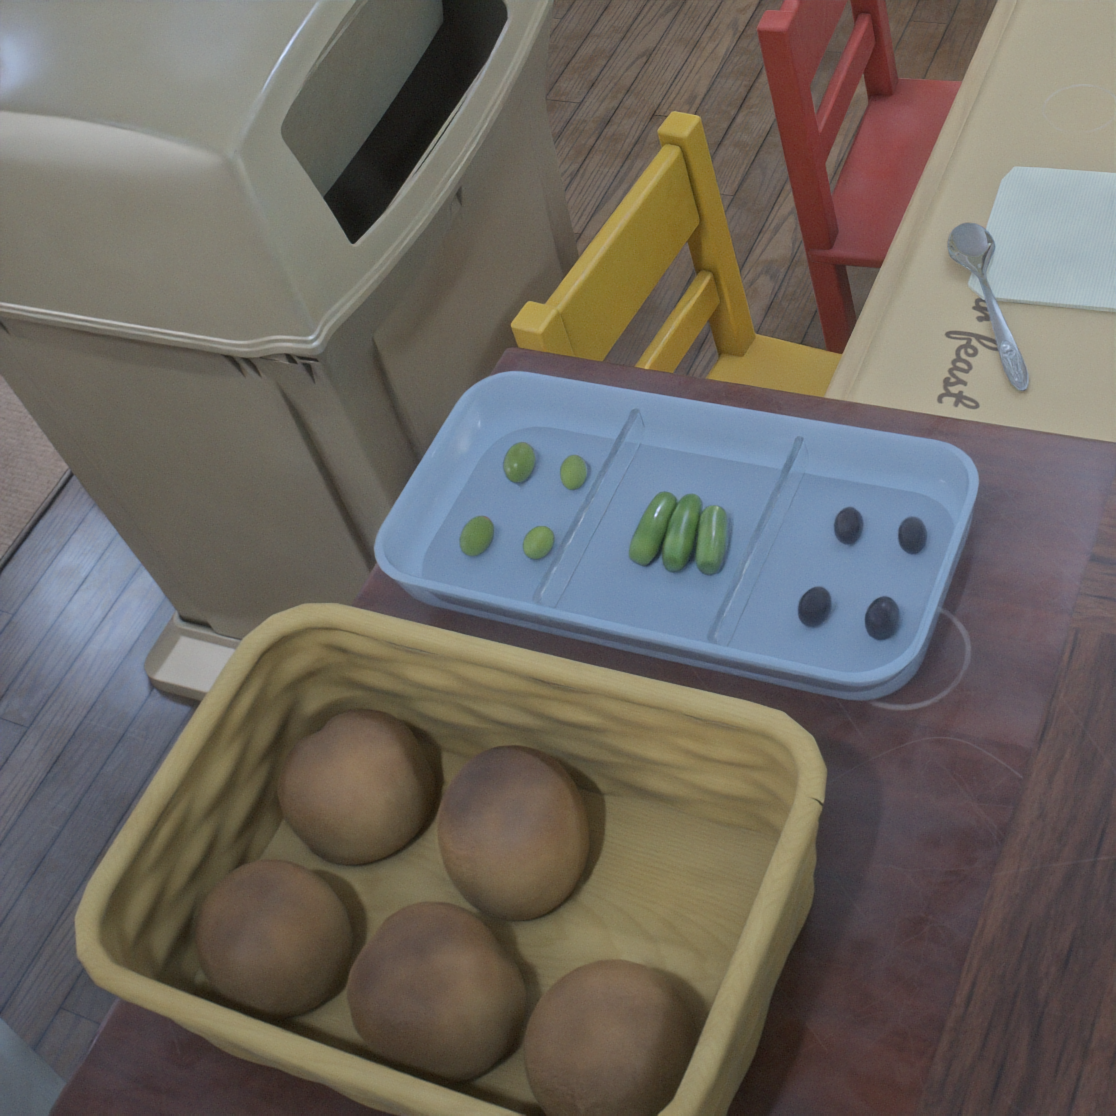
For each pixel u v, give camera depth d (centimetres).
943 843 82.3
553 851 80.3
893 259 150.1
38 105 141.2
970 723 86.9
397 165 192.7
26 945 171.5
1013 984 76.3
